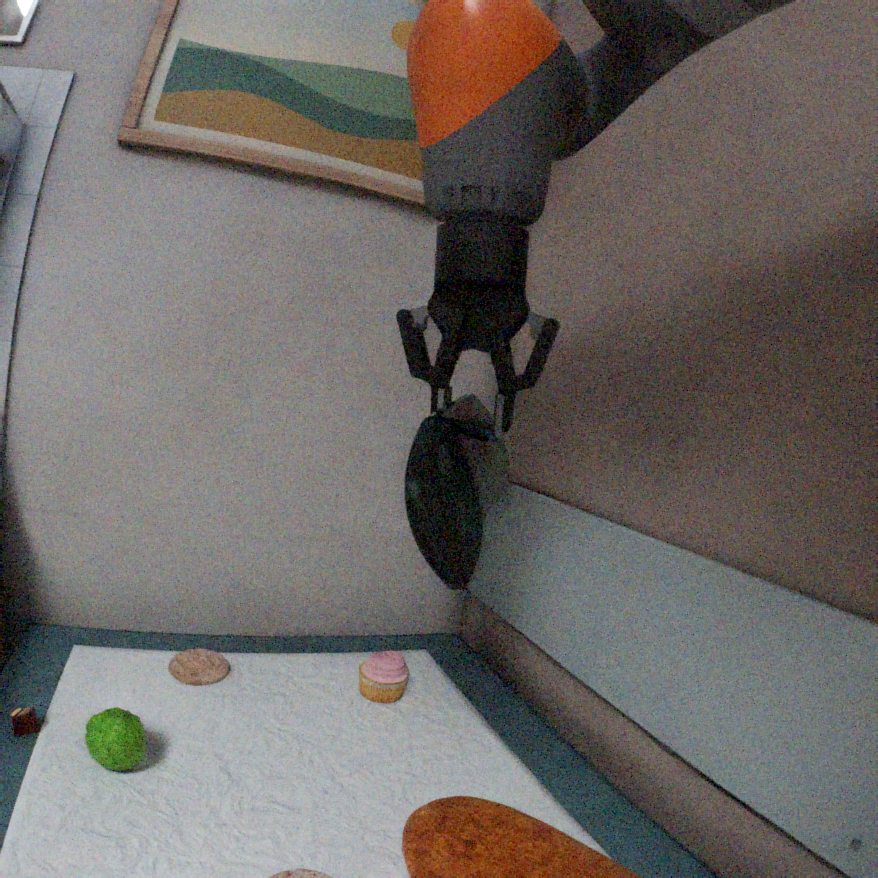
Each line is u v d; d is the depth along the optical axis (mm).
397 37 712
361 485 811
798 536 393
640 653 524
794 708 355
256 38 631
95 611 670
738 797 380
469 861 313
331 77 686
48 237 579
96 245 609
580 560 635
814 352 392
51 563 637
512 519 784
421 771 483
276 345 731
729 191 479
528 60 327
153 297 652
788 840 332
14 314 570
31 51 510
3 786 312
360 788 443
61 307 602
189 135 624
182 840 330
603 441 639
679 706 464
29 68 510
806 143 391
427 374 450
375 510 826
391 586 855
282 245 712
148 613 703
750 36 435
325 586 810
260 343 721
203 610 737
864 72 324
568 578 652
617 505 605
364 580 835
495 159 354
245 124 652
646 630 522
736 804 390
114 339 639
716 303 495
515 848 324
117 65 569
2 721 387
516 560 762
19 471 606
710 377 498
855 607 335
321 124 694
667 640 494
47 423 615
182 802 371
